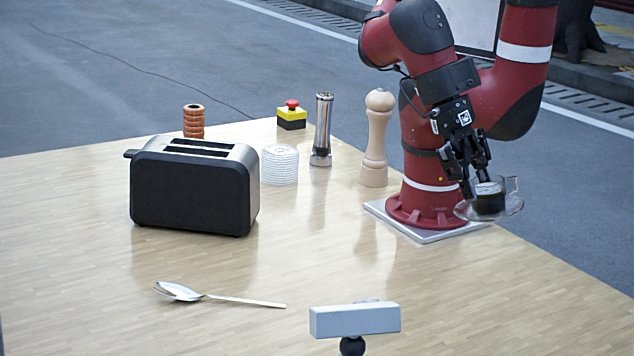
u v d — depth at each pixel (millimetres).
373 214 1946
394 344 1443
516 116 1619
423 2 1310
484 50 1719
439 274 1691
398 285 1638
